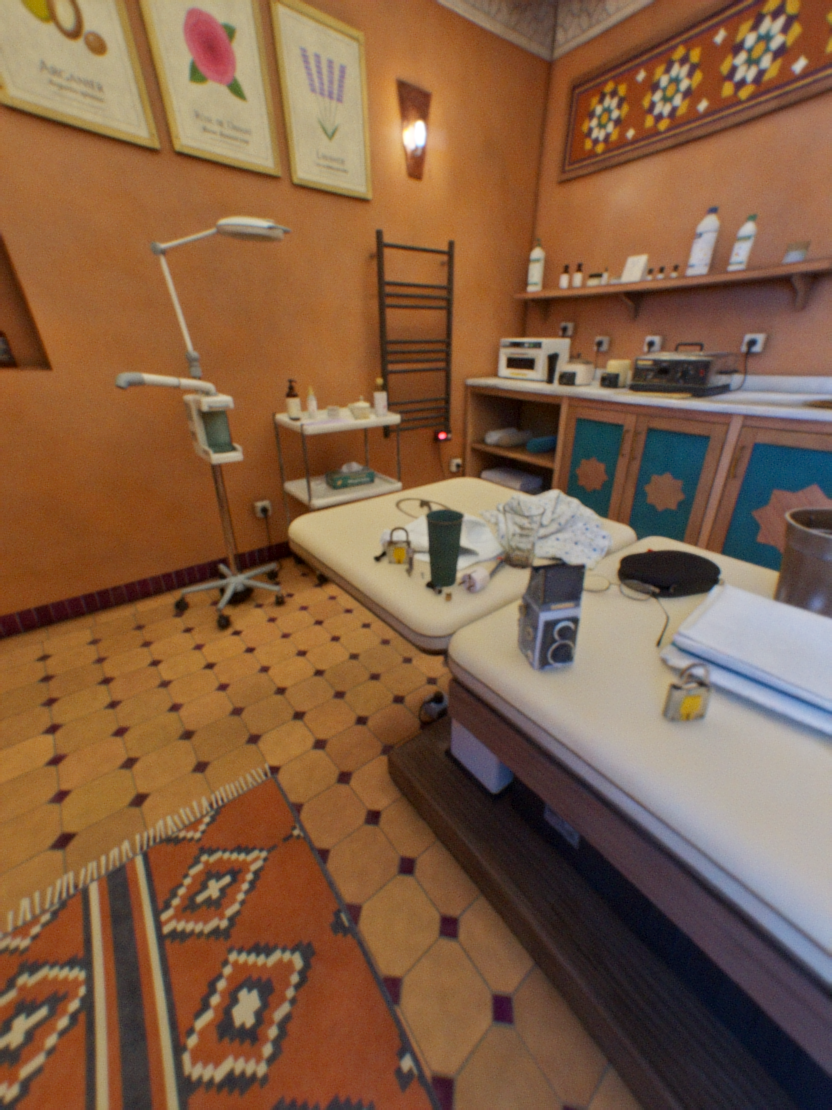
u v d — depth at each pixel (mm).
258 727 1530
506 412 3359
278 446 2318
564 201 2853
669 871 538
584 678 673
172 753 1446
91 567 2087
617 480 2421
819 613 795
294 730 1517
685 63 2299
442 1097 845
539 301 3034
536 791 684
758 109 2133
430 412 2978
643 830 561
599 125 2615
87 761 1433
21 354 1922
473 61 2474
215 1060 882
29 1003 967
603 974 896
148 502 2139
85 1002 959
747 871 465
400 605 865
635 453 2313
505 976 971
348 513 1275
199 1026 918
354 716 1568
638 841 560
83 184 1733
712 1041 836
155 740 1492
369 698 1643
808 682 612
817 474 1819
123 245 1834
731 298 2336
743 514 2031
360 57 2133
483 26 2457
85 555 2060
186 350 2049
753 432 1926
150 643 1939
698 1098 786
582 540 1072
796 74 2049
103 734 1521
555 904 987
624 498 2416
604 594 886
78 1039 920
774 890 452
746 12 2130
